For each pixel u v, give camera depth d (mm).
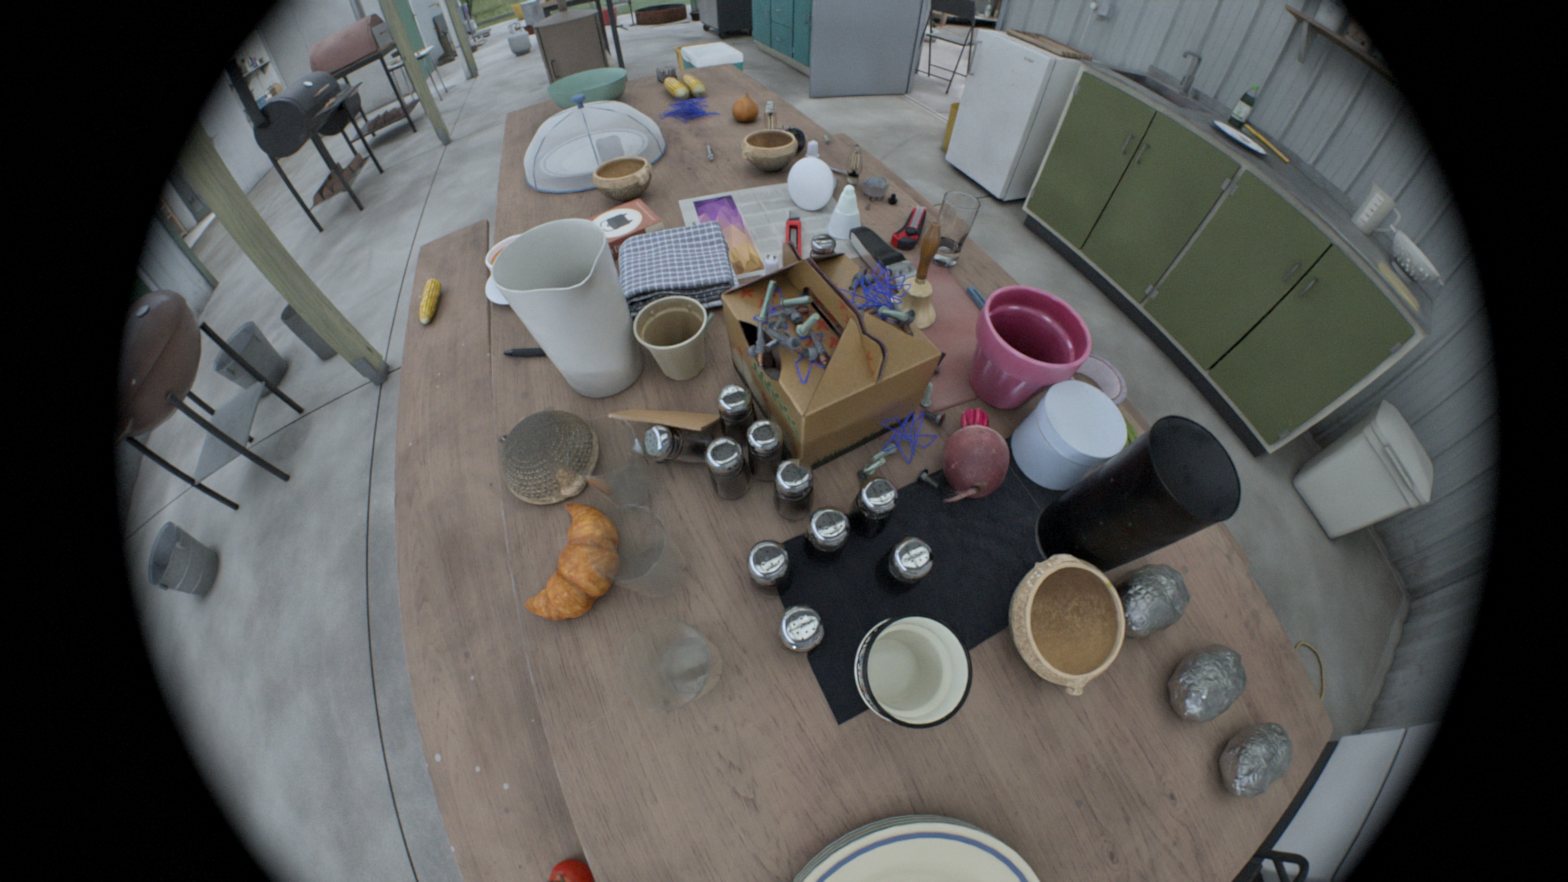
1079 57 1612
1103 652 365
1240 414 1410
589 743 349
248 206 733
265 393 1405
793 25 3112
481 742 556
